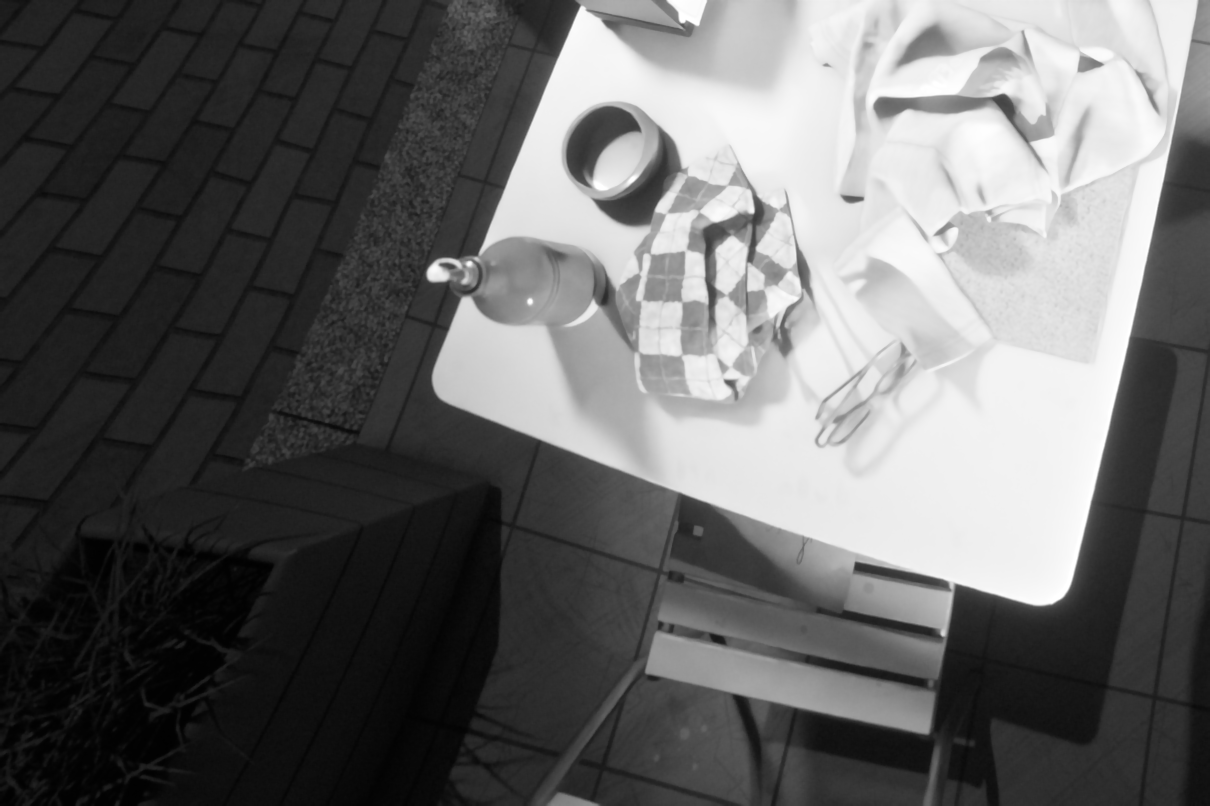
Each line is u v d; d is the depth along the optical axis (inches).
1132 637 50.39
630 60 34.81
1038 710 48.97
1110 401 29.65
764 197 32.47
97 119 65.01
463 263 24.89
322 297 59.29
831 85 34.23
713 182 32.70
